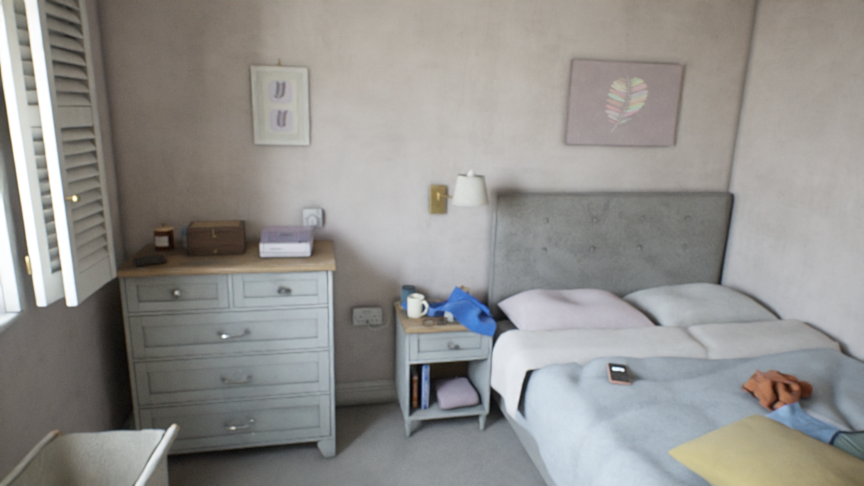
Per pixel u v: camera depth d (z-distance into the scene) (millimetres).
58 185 1542
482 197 2519
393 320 2908
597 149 2919
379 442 2631
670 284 3110
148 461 1419
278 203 2643
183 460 2457
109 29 2329
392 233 2795
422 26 2588
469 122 2743
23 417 1659
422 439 2665
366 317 2834
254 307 2277
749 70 2973
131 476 1563
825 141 2538
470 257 2914
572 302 2698
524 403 2230
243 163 2567
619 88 2834
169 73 2415
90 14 2225
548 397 2041
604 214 2927
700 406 1900
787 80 2735
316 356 2383
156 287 2184
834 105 2489
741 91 3015
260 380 2364
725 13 2888
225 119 2506
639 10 2788
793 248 2723
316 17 2485
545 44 2729
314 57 2523
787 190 2750
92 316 2176
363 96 2608
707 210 3048
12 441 1598
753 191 2965
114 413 2381
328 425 2472
